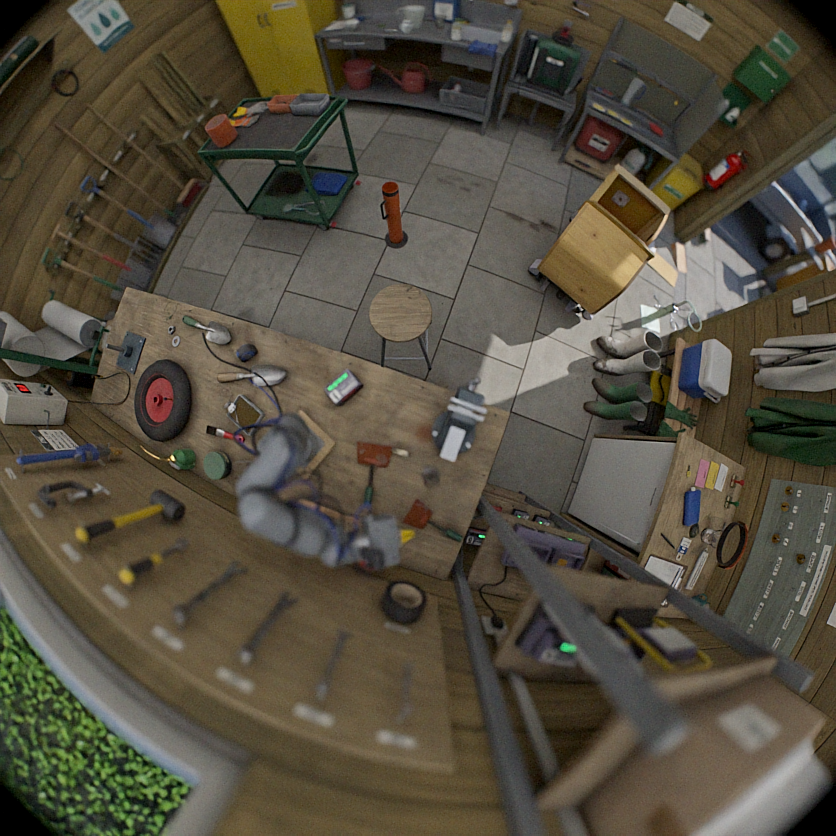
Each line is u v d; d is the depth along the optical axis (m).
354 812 0.179
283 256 1.977
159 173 1.627
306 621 0.545
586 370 1.946
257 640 0.394
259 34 1.148
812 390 0.670
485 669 0.529
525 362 1.947
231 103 1.809
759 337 1.062
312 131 1.151
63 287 1.256
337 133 2.027
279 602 0.515
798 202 1.495
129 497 0.619
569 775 0.199
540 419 1.934
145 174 1.500
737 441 1.131
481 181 2.001
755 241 2.011
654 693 0.181
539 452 1.926
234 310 1.963
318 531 0.593
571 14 0.843
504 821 0.183
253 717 0.280
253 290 1.968
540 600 0.560
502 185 2.000
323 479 1.027
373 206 1.991
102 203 1.266
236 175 2.015
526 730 0.386
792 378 0.777
